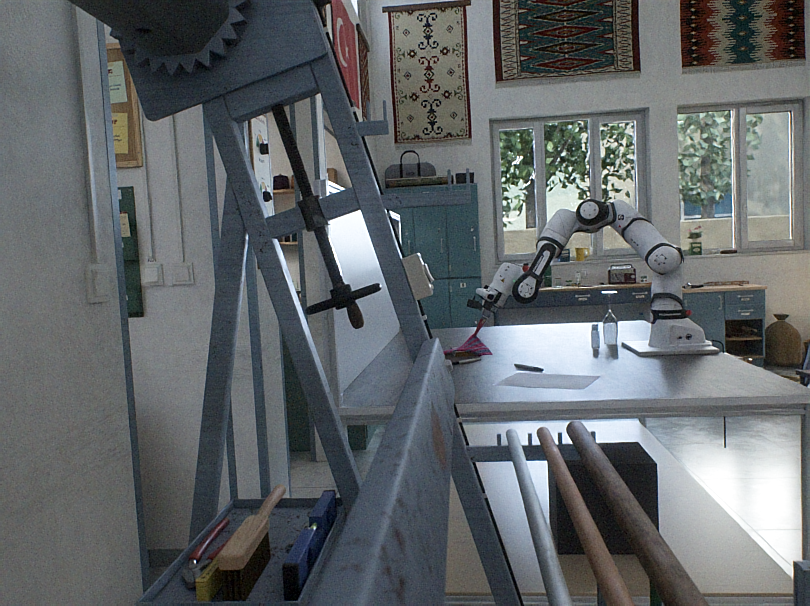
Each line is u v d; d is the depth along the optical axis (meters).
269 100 1.188
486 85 6.376
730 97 6.195
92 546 1.362
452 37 6.364
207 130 2.467
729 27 6.144
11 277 1.155
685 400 1.750
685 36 6.183
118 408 1.488
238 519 1.243
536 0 6.267
